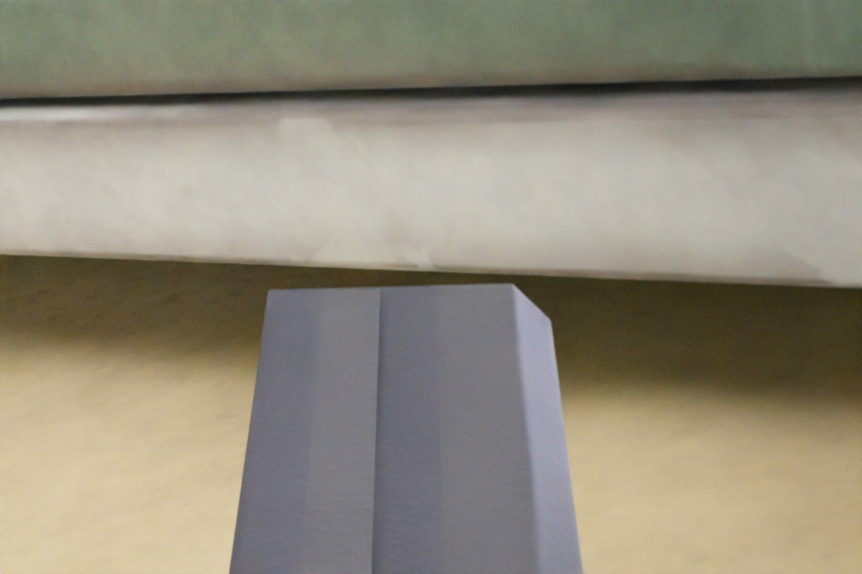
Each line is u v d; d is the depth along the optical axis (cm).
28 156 31.2
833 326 30.8
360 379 12.1
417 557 10.4
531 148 25.7
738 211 24.4
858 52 22.6
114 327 38.1
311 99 28.0
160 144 29.4
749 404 29.5
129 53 29.1
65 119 30.5
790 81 24.0
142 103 29.9
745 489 27.5
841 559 25.6
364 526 10.7
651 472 28.6
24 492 33.2
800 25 22.9
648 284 33.7
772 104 23.6
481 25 25.4
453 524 10.6
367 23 26.4
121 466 33.1
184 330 37.1
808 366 30.0
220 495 31.3
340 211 28.0
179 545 30.3
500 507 10.7
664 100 24.5
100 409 35.2
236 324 36.7
